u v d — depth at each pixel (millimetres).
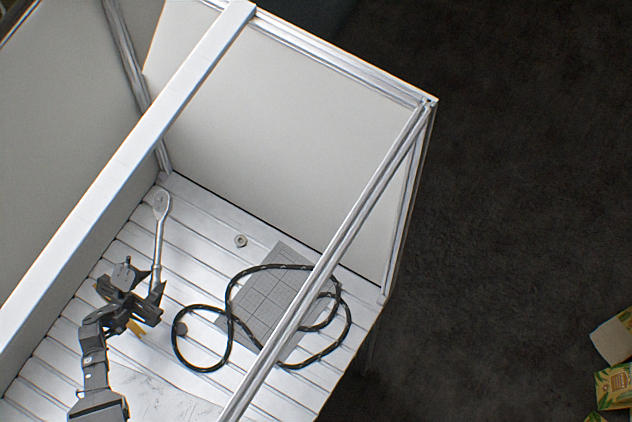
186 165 2152
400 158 1278
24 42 1445
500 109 3105
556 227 2950
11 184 1626
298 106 1565
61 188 1806
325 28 3060
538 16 3240
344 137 1570
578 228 2948
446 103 3114
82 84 1677
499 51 3188
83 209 1236
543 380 2771
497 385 2767
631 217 2961
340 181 1738
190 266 2142
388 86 1325
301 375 2049
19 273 1823
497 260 2911
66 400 2030
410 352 2806
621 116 3094
